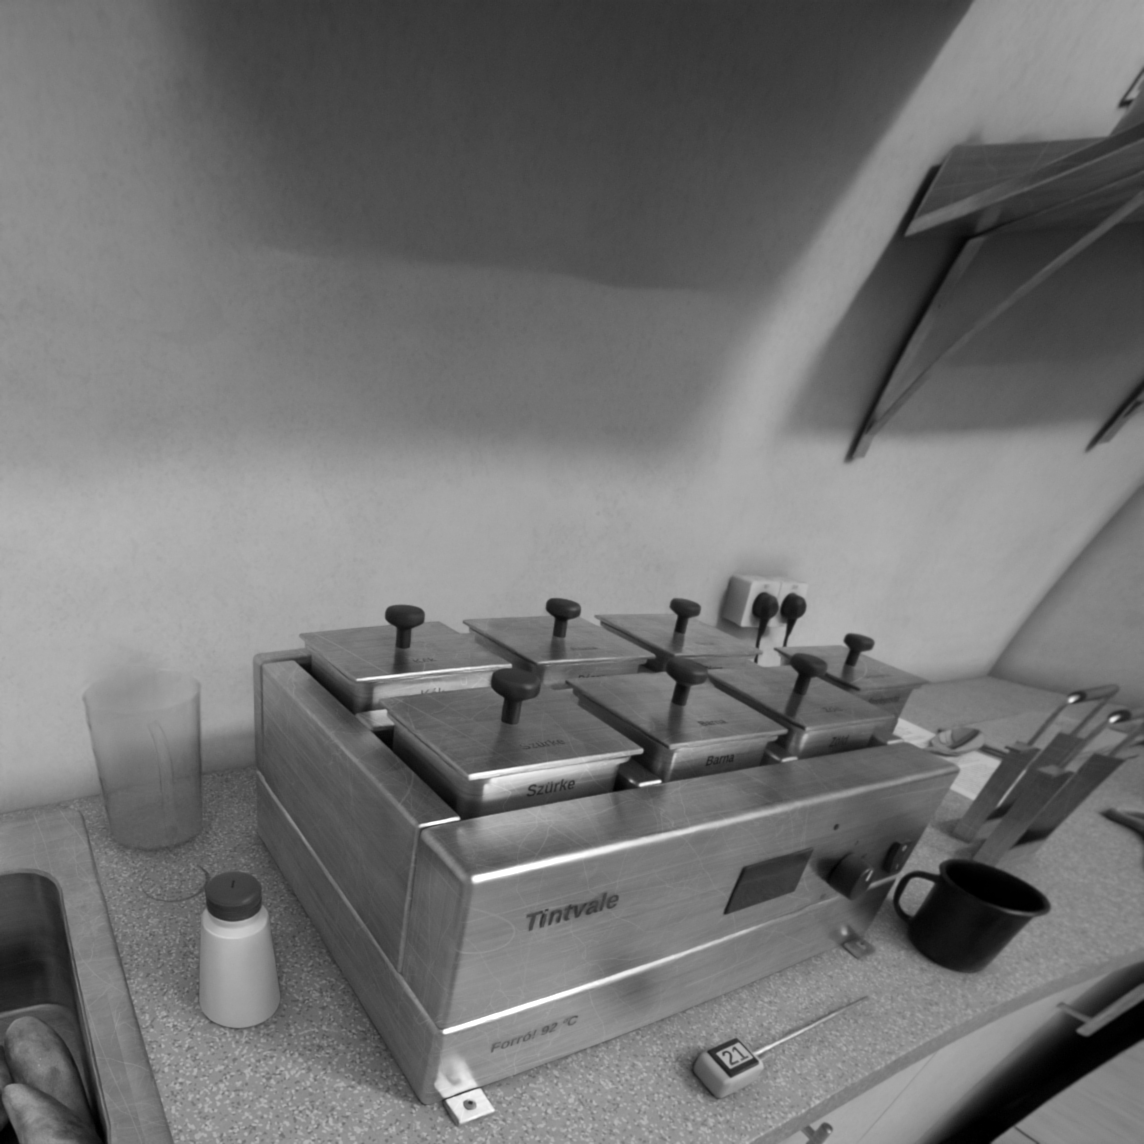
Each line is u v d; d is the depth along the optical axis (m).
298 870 0.639
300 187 0.514
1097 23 0.667
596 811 0.422
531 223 0.581
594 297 0.639
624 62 0.539
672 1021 0.544
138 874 0.697
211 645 0.765
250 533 0.702
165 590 0.711
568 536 0.814
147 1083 0.502
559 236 0.595
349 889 0.531
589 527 0.814
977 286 0.776
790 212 0.651
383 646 0.573
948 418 0.879
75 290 0.511
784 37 0.573
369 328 0.602
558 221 0.587
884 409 0.821
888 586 1.048
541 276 0.612
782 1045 0.519
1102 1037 1.196
